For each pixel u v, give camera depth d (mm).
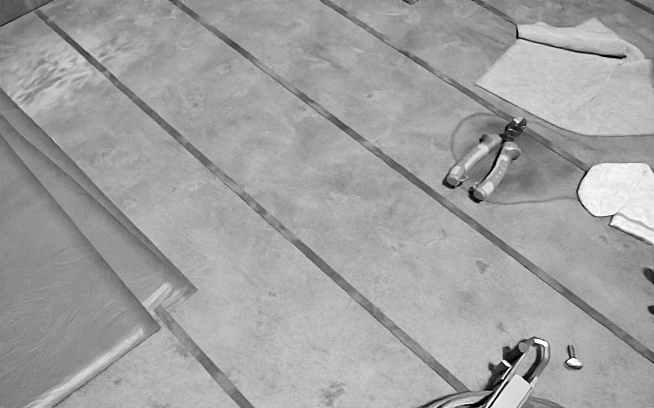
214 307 894
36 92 1139
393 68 1163
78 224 974
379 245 949
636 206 971
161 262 934
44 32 1232
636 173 978
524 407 791
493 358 847
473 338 863
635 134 1062
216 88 1140
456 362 844
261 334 870
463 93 1125
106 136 1078
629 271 918
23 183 1020
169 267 929
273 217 978
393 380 831
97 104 1121
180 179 1024
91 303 897
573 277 914
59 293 907
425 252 941
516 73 1148
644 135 1064
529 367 839
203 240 957
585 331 867
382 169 1030
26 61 1186
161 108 1113
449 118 1092
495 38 1206
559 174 1020
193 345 861
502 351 852
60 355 853
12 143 1069
